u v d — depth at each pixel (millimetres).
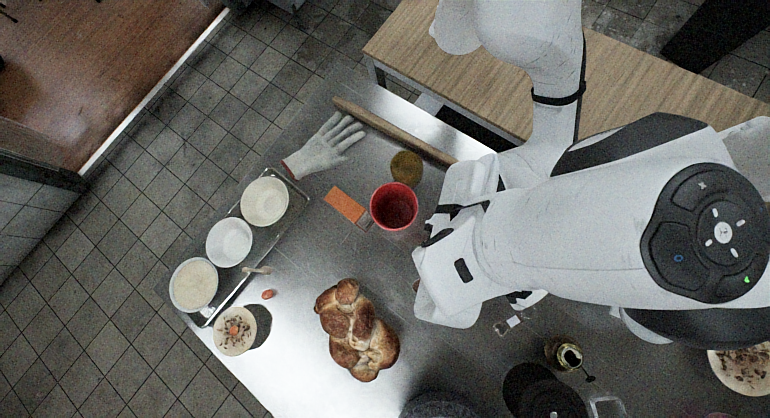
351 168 811
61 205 1881
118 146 1989
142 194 1868
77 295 1763
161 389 1557
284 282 761
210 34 2112
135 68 2138
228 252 787
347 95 869
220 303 771
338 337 652
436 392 599
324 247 768
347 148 827
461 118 1412
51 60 2286
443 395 580
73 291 1773
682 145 198
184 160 1885
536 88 442
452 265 265
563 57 360
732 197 149
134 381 1588
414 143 773
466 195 349
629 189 159
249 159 1817
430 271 265
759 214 151
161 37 2176
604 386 611
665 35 1625
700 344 223
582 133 803
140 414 1542
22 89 2255
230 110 1927
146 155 1937
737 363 564
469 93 880
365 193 788
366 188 791
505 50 354
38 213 1806
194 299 738
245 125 1882
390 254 739
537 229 200
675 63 1576
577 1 321
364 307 661
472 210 277
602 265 165
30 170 1651
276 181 782
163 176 1878
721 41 1355
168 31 2180
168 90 2043
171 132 1953
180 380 1554
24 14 2468
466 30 844
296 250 777
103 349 1657
